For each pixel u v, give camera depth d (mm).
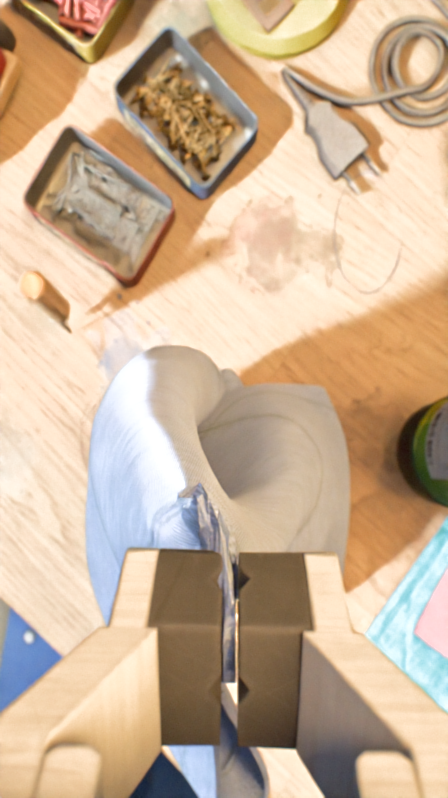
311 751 87
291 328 497
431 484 405
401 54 516
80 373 492
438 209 506
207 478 131
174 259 500
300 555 97
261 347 496
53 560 481
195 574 93
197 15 516
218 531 101
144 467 143
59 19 501
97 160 504
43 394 491
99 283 498
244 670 87
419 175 508
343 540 413
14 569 480
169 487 127
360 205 505
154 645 84
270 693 88
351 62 515
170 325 496
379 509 487
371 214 505
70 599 479
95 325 496
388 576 483
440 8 515
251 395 409
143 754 87
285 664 86
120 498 164
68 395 491
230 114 508
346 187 506
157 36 487
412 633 478
